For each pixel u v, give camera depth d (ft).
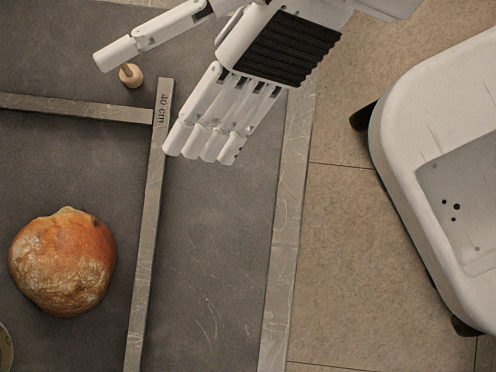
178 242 2.755
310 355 5.792
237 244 2.754
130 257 2.753
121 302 2.748
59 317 2.746
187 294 2.748
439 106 4.604
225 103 2.173
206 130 2.215
